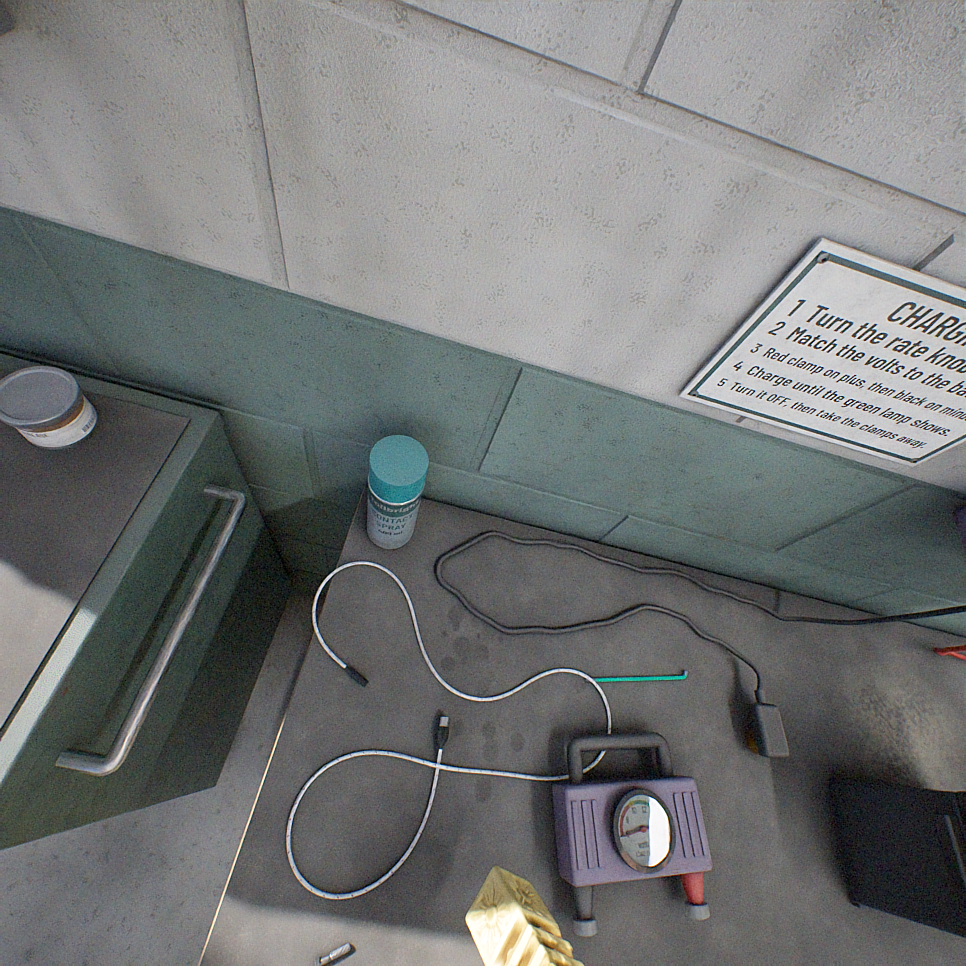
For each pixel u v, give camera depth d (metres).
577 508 0.698
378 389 0.540
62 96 0.328
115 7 0.280
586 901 0.516
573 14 0.250
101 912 1.000
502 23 0.258
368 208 0.359
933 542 0.619
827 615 0.803
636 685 0.675
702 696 0.689
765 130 0.279
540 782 0.591
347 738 0.567
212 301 0.467
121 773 0.599
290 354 0.514
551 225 0.348
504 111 0.292
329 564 1.127
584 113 0.286
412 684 0.610
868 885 0.589
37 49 0.306
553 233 0.352
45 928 0.972
